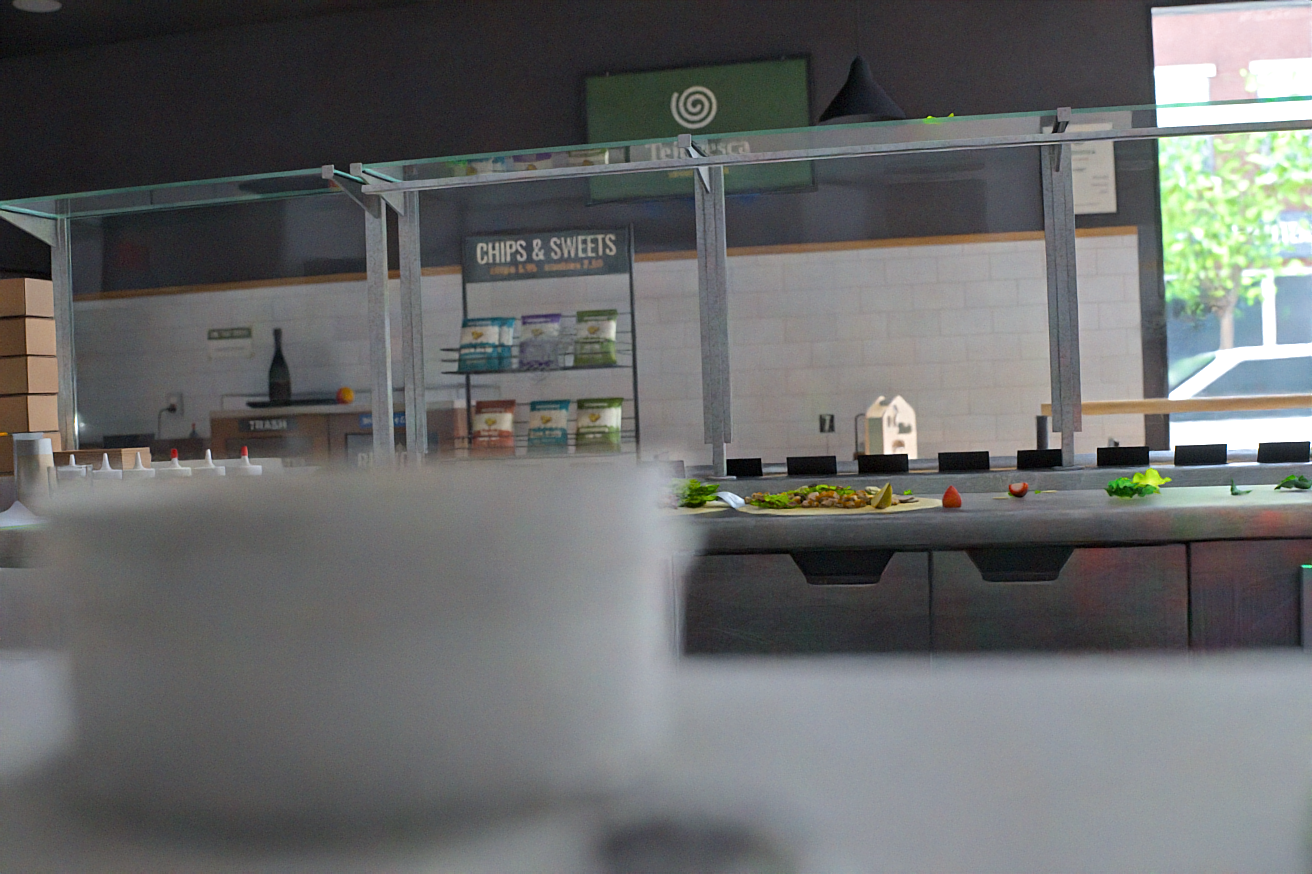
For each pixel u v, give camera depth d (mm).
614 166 2773
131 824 281
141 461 2798
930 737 335
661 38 5517
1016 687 388
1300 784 277
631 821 211
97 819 285
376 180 2929
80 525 277
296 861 256
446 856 257
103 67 6057
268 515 261
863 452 5164
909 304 5346
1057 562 1905
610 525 296
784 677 418
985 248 5278
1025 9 5215
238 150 5924
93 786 285
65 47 6047
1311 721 329
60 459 2753
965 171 5284
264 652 264
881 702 377
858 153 2673
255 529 262
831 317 5411
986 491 2802
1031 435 5265
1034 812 269
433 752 271
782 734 345
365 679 266
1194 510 1805
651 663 317
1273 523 1782
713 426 2944
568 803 290
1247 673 389
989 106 5257
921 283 5335
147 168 6022
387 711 267
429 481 266
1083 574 1865
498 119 5671
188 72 5966
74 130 6098
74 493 274
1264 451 2775
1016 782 291
